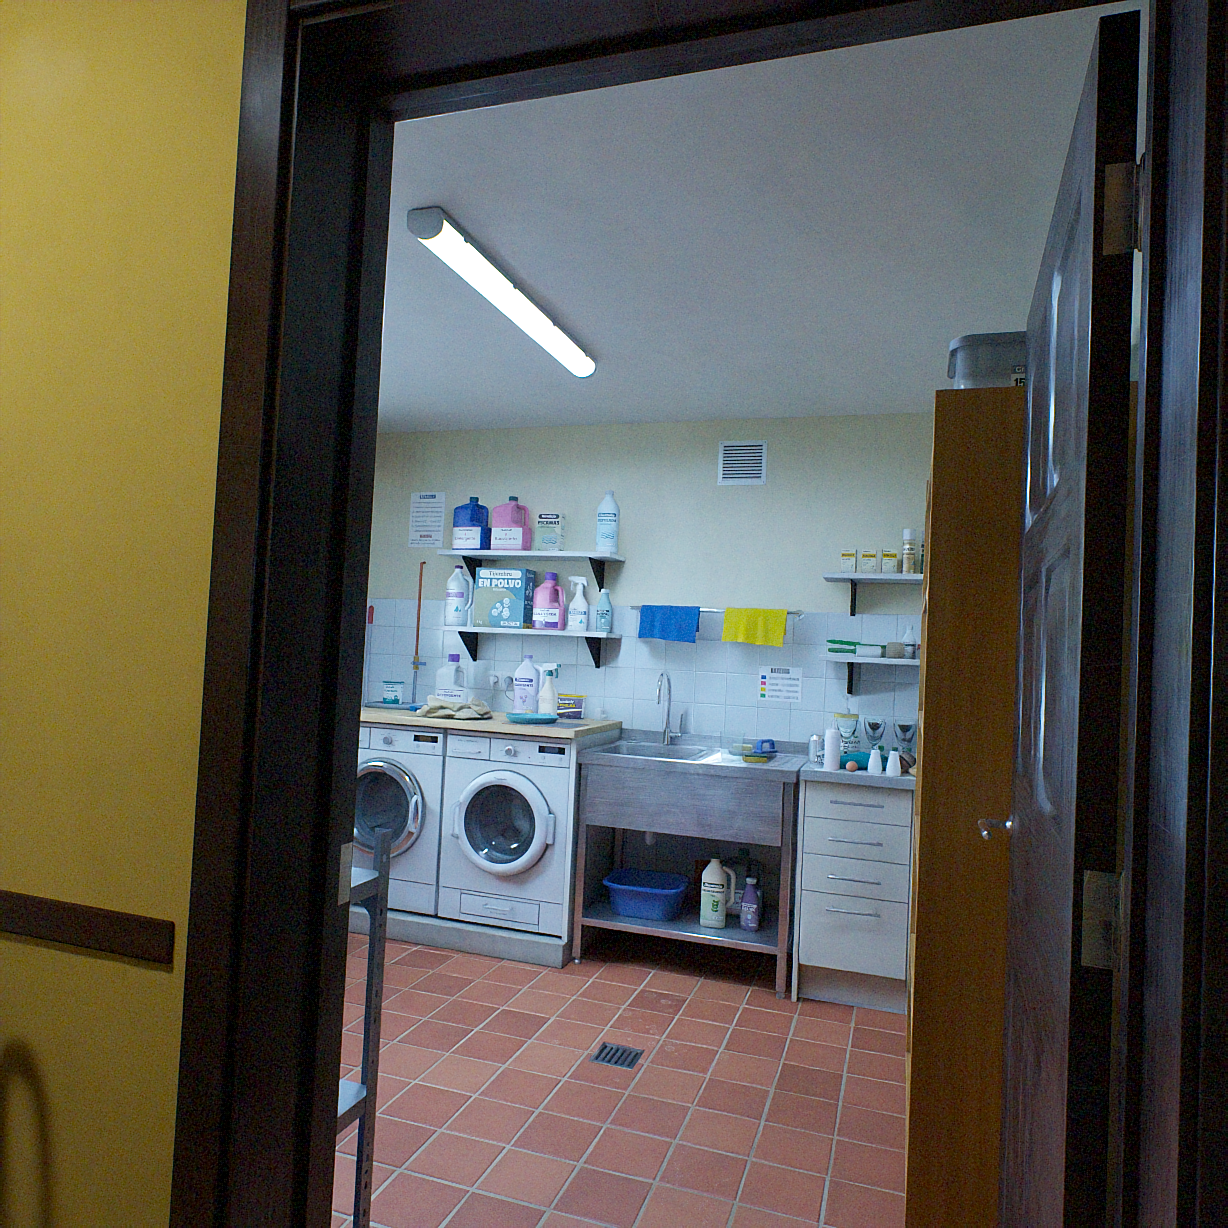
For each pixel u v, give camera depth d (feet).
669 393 12.729
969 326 9.681
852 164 6.646
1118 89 3.184
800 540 13.529
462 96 3.824
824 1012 11.095
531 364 11.733
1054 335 4.471
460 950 12.633
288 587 3.523
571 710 13.961
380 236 4.034
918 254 8.053
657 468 14.312
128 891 3.565
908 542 12.497
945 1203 6.171
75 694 3.707
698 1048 9.908
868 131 6.222
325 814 3.770
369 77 3.787
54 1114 3.633
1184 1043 2.385
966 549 6.328
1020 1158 4.548
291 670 3.558
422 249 8.435
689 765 11.900
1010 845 5.854
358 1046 9.559
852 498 13.309
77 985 3.628
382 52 3.622
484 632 15.039
